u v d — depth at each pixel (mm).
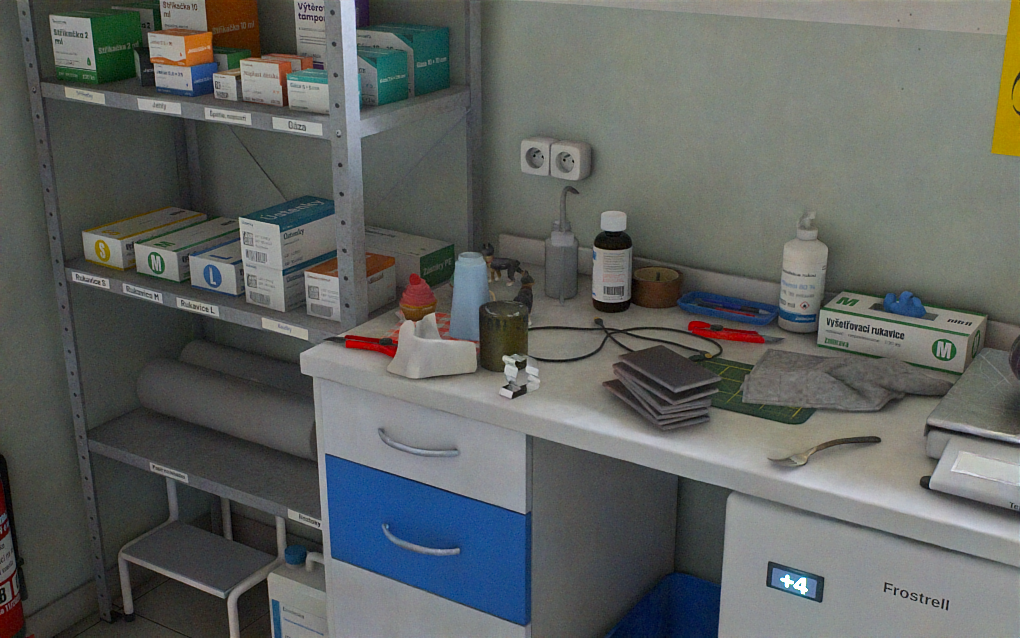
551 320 2240
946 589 1643
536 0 2365
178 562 2855
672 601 2497
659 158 2327
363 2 2433
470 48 2392
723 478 1734
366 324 2226
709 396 1927
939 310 2087
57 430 2830
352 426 2125
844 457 1743
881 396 1880
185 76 2357
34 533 2831
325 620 2637
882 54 2055
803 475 1695
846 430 1822
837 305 2111
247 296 2447
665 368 1874
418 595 2162
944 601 1650
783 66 2150
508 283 2409
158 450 2744
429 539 2108
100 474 2960
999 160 2008
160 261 2563
